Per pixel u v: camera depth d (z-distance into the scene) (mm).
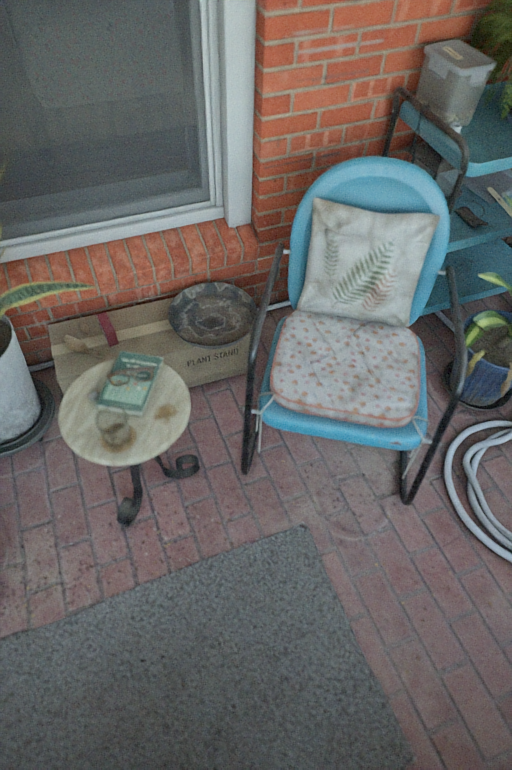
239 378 2136
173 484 1841
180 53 1636
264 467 1889
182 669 1492
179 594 1610
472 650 1543
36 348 2077
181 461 1782
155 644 1522
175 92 1679
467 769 1377
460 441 1951
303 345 1650
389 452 1938
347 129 1838
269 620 1574
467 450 1920
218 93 1712
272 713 1431
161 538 1725
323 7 1515
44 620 1567
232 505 1798
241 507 1794
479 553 1717
